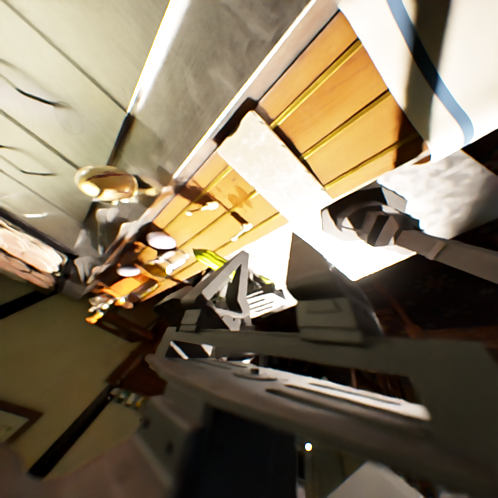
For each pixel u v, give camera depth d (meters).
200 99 0.210
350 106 0.228
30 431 1.010
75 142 0.284
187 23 0.173
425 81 0.197
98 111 0.243
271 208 0.351
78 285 0.736
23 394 1.066
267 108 0.251
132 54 0.193
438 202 0.402
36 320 1.281
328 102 0.231
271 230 0.386
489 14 0.163
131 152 0.278
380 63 0.197
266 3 0.153
